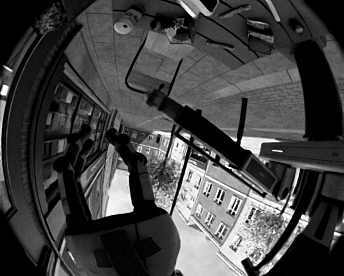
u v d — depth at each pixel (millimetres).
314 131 307
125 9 202
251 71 1147
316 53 176
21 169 407
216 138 387
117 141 124
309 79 307
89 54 1318
